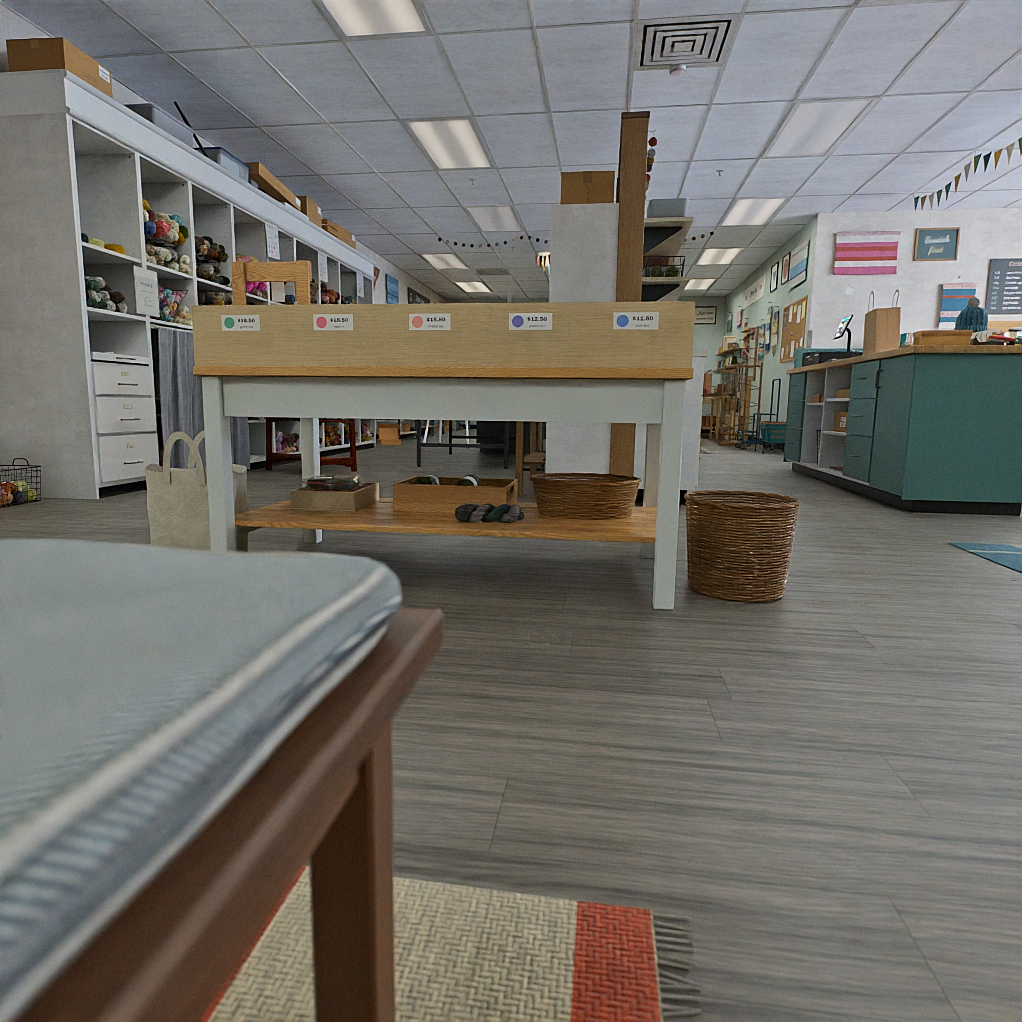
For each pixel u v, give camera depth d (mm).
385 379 1990
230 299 5273
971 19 3987
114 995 167
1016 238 7727
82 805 171
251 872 220
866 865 872
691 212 8036
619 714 1289
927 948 739
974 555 2734
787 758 1135
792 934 756
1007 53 4362
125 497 4038
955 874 857
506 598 2046
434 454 7702
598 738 1195
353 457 5676
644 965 706
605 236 3572
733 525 1997
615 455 3716
